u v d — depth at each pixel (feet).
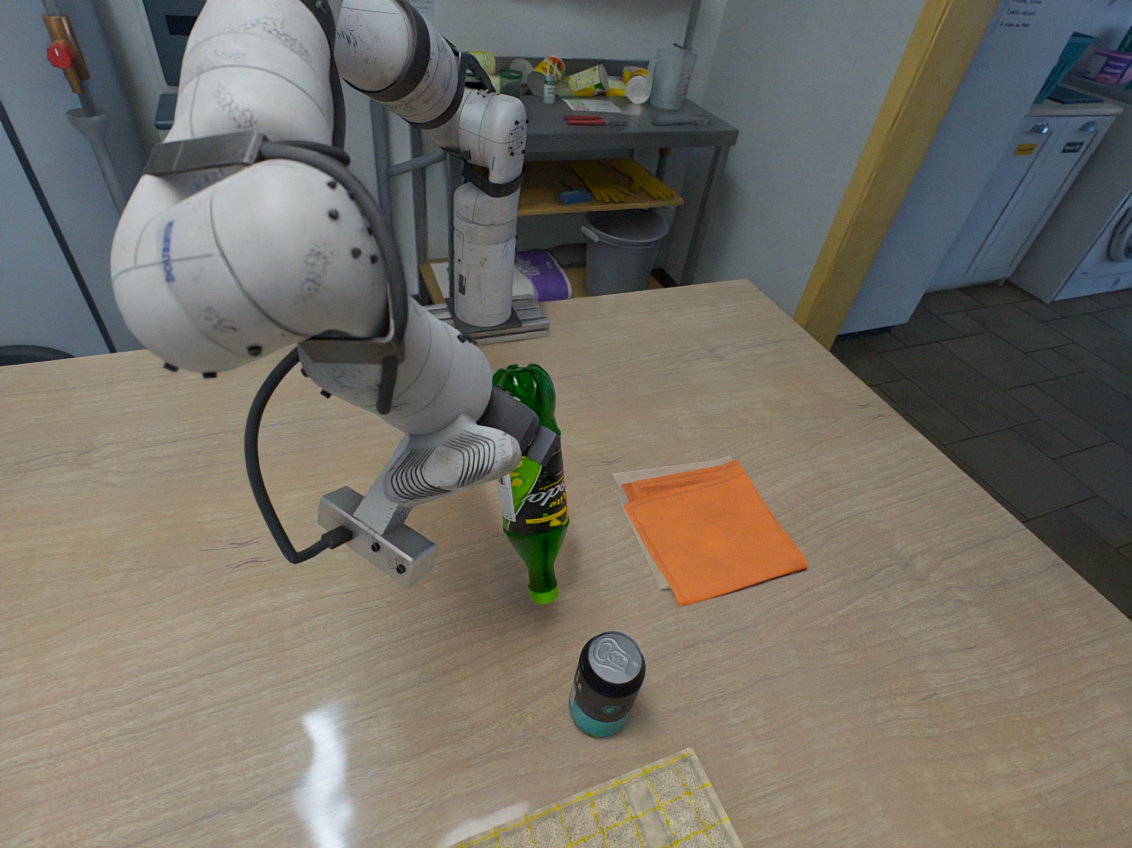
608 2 6.417
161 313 0.782
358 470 2.542
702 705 1.969
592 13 6.429
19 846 1.524
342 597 2.113
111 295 4.599
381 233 0.869
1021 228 9.455
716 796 1.765
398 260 0.885
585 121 5.440
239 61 0.924
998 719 2.041
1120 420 7.814
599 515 2.502
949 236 7.455
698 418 3.023
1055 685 2.155
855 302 7.614
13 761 1.655
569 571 2.289
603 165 7.209
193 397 2.755
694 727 1.915
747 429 3.001
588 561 2.331
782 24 6.173
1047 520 6.340
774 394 3.234
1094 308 10.111
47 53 3.433
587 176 6.791
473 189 2.810
